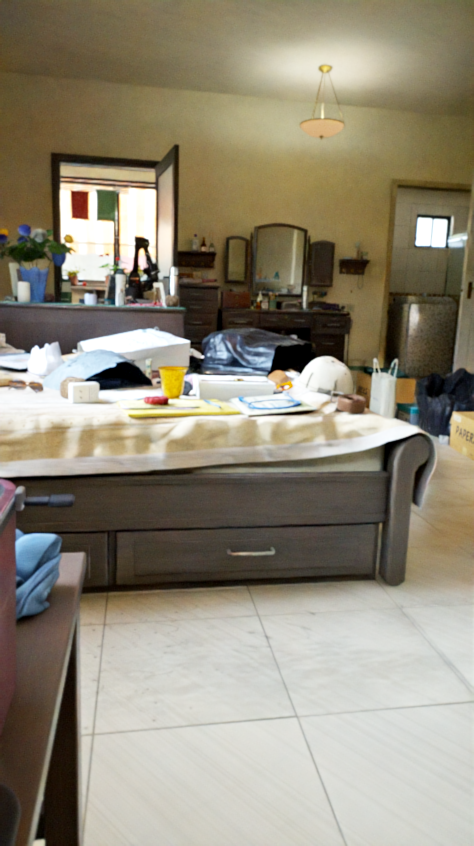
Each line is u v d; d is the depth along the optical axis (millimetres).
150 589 1733
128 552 1680
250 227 6203
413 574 1903
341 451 1736
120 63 5258
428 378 4157
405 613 1659
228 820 978
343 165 6244
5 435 1587
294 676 1360
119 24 4516
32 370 2463
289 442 1728
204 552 1715
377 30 4464
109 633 1507
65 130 5744
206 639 1495
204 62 5167
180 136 5925
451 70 5160
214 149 6001
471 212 5376
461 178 6481
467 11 4143
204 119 5933
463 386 4148
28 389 2122
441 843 951
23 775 413
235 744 1146
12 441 1586
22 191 5780
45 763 431
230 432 1698
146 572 1697
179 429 1675
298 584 1805
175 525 1689
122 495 1651
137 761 1095
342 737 1174
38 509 1619
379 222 6420
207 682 1327
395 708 1267
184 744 1141
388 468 1785
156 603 1663
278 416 1759
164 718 1209
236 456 1705
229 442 1699
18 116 5655
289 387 2269
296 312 5969
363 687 1330
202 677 1344
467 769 1105
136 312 3602
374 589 1791
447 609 1689
